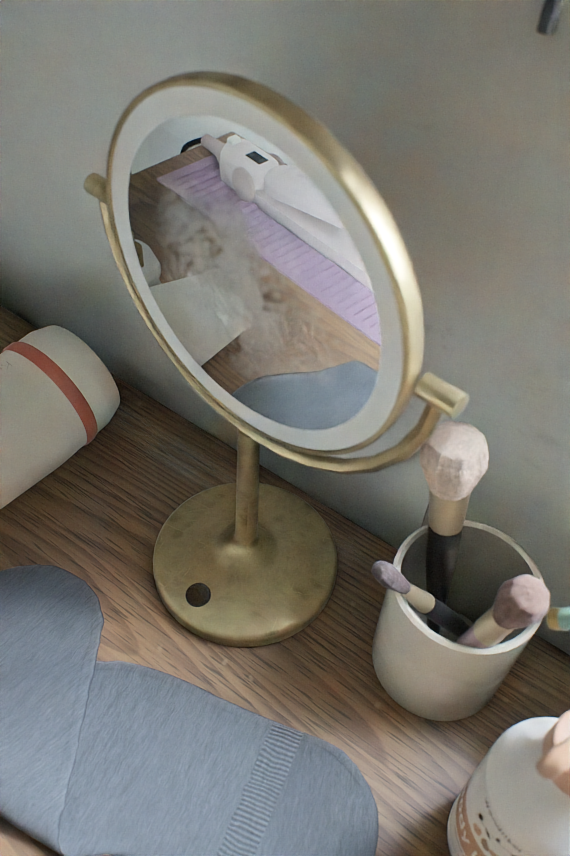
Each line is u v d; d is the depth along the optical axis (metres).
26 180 0.599
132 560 0.530
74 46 0.480
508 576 0.452
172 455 0.589
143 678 0.475
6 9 0.497
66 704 0.461
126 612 0.505
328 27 0.370
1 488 0.511
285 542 0.522
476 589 0.482
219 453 0.592
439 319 0.436
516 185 0.361
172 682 0.474
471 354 0.437
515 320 0.406
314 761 0.448
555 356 0.404
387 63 0.363
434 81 0.354
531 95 0.332
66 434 0.532
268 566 0.508
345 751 0.455
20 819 0.412
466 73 0.343
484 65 0.337
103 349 0.683
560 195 0.351
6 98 0.553
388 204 0.410
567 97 0.324
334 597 0.518
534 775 0.337
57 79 0.508
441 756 0.455
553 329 0.395
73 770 0.439
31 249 0.655
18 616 0.498
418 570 0.474
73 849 0.413
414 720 0.468
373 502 0.578
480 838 0.374
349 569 0.532
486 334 0.422
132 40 0.449
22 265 0.681
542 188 0.354
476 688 0.429
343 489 0.591
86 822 0.423
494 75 0.337
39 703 0.460
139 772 0.440
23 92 0.537
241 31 0.401
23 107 0.547
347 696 0.476
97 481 0.570
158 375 0.654
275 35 0.390
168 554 0.518
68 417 0.529
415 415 0.494
